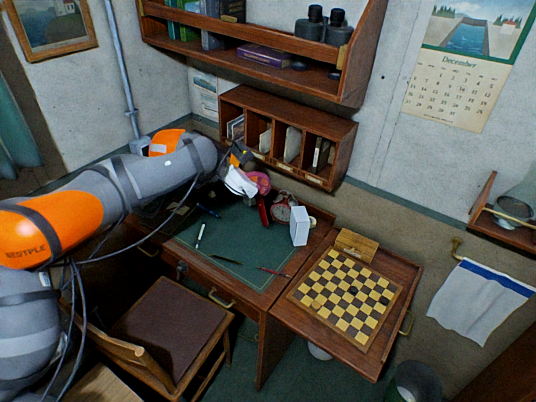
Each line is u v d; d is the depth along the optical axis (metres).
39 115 1.060
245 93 1.284
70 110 1.134
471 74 0.900
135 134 1.381
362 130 1.166
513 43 0.819
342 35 0.931
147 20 1.215
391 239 1.339
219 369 1.706
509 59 0.839
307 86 0.963
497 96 0.893
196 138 0.850
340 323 1.092
